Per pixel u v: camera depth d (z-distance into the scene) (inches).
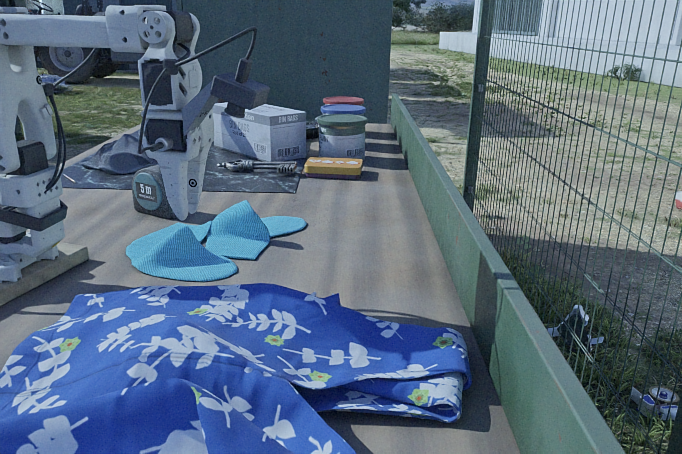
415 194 36.56
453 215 24.45
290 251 27.23
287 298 19.05
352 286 23.80
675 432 45.11
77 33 18.44
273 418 14.54
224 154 45.86
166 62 17.69
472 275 20.60
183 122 18.48
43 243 22.18
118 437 13.28
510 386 15.70
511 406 15.57
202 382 14.91
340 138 43.07
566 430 11.77
